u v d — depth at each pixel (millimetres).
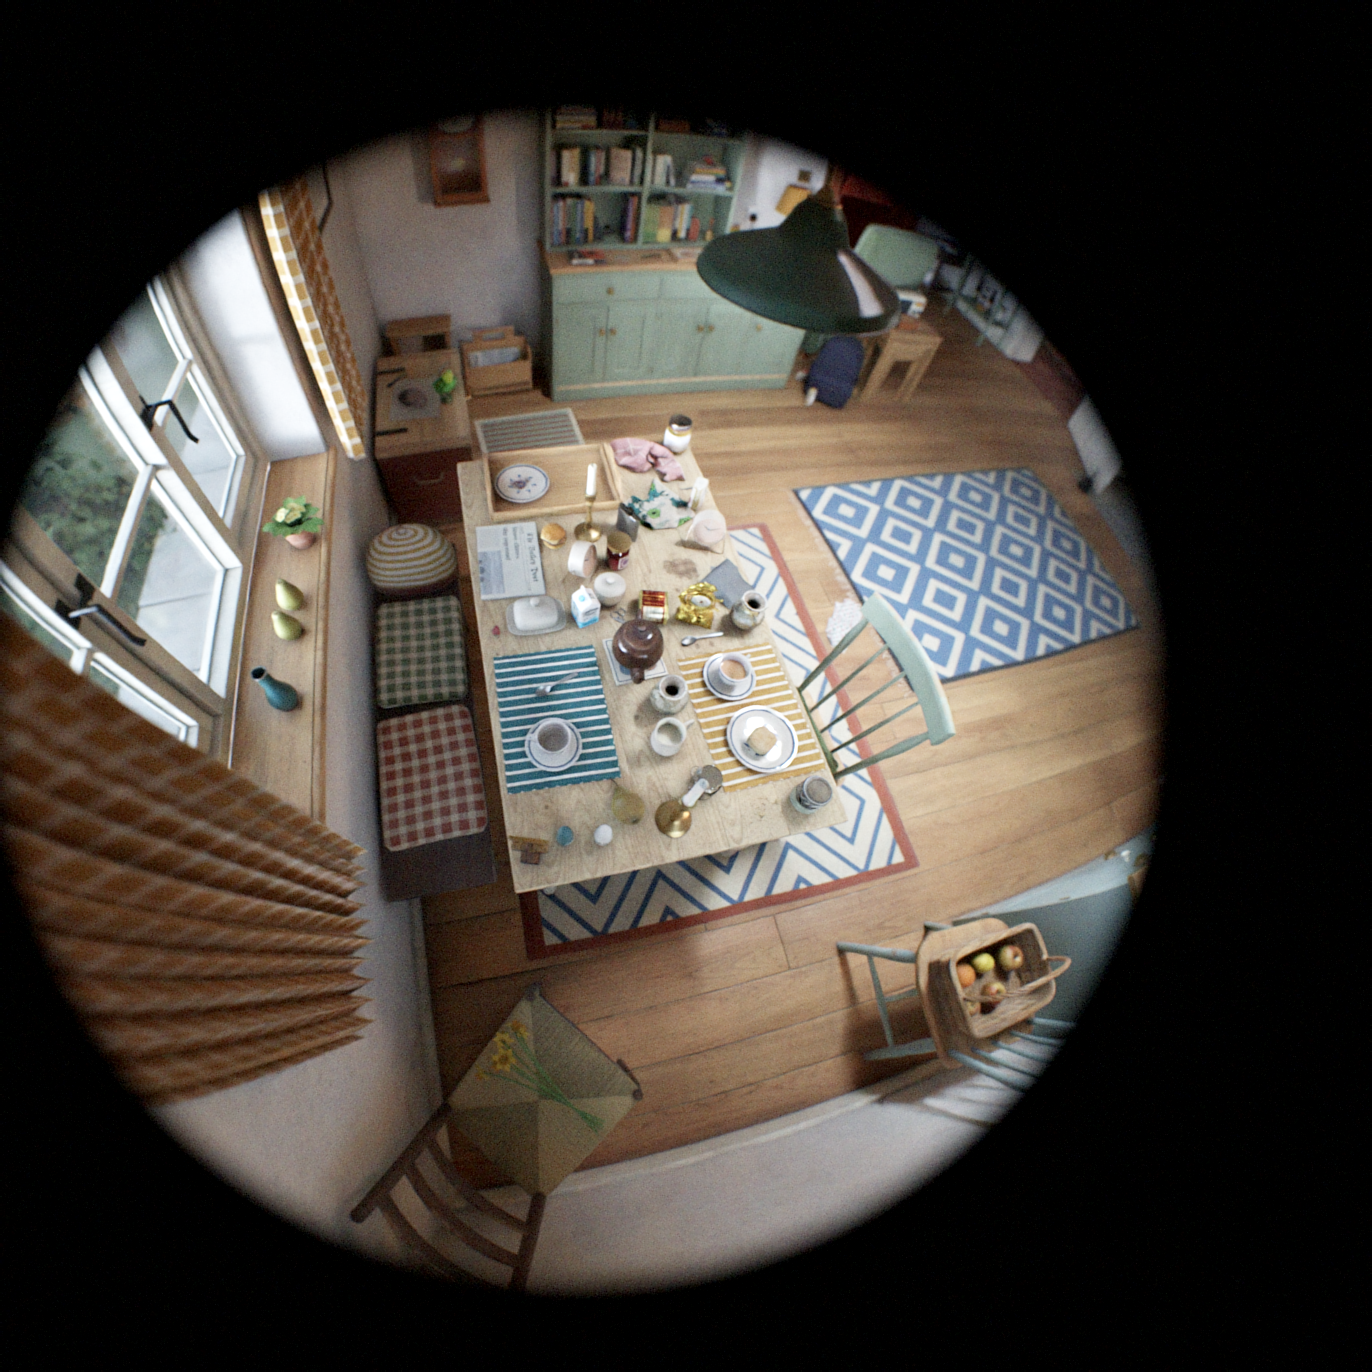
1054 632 2501
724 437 3057
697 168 2244
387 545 1748
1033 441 3304
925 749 2183
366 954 1257
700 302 2725
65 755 344
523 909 1853
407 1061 1379
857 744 2179
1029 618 2534
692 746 1341
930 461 3075
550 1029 1307
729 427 3105
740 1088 1612
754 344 3009
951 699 2300
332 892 928
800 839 1992
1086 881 1512
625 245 2554
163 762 463
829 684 2306
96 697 401
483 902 1864
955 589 2593
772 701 1404
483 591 1532
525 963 1778
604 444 1785
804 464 2980
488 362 3045
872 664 2368
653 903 1874
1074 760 2176
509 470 1749
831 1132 1371
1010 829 2026
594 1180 1404
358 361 2220
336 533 1603
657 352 2968
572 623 1501
